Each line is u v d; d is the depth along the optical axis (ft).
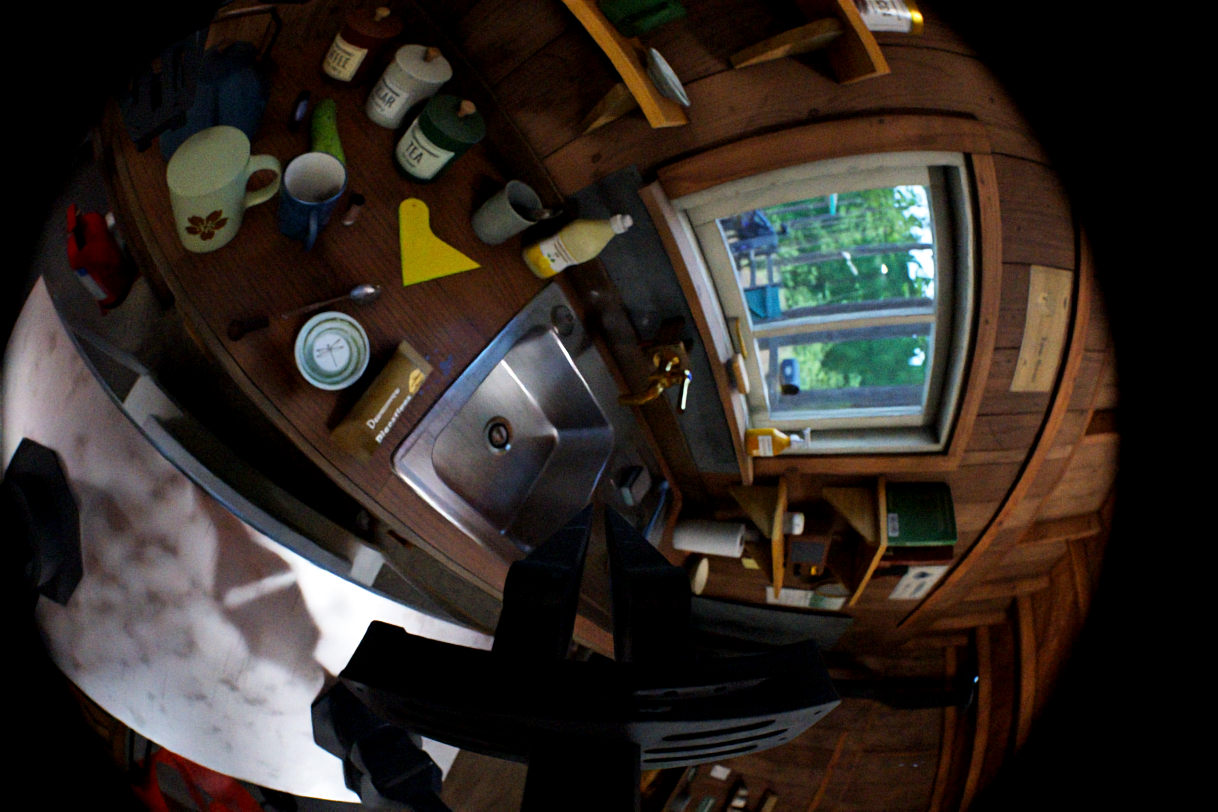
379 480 1.322
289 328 1.027
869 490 2.242
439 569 4.526
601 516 2.524
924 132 0.472
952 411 1.342
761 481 2.988
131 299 1.388
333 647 1.167
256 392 0.936
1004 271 0.553
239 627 0.846
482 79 1.323
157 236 0.496
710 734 0.196
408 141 1.154
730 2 0.537
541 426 2.854
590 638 2.392
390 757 0.945
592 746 0.201
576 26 0.933
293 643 1.024
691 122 1.195
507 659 0.274
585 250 1.760
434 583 4.441
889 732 3.437
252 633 0.886
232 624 0.824
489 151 1.720
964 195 0.533
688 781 5.371
